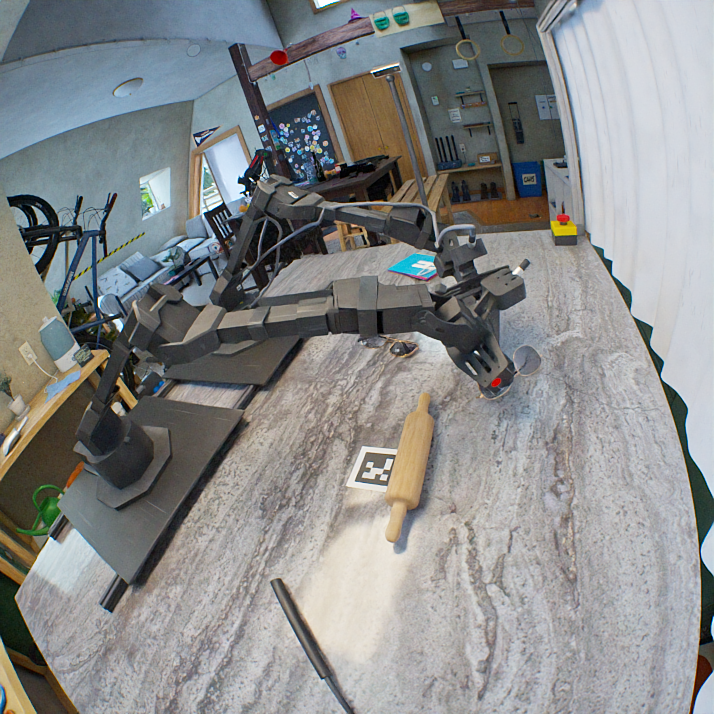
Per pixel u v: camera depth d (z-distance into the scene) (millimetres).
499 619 250
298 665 255
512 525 334
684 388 346
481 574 299
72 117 2259
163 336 360
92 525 447
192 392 772
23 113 1431
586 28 351
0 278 1065
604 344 505
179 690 222
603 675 147
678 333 342
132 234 4651
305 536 401
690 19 92
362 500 427
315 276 1143
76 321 2109
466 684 200
